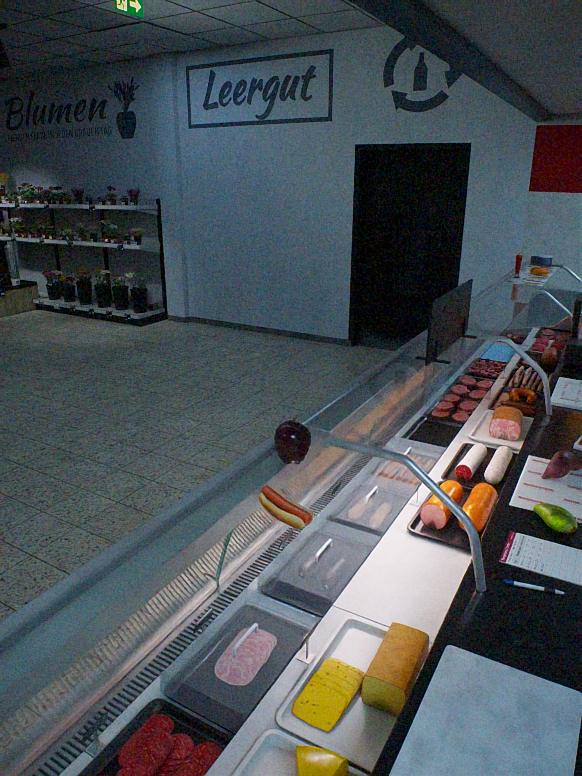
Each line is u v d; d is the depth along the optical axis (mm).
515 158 5060
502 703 995
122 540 959
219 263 7049
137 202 6965
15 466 3742
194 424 4410
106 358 6017
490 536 1504
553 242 5115
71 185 7922
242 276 6937
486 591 1303
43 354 6151
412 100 5346
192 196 6948
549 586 1313
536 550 1439
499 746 915
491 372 3710
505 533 1516
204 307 7379
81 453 3931
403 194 8424
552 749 907
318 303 6525
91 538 2997
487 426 2688
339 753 1118
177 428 4338
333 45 5552
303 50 5716
